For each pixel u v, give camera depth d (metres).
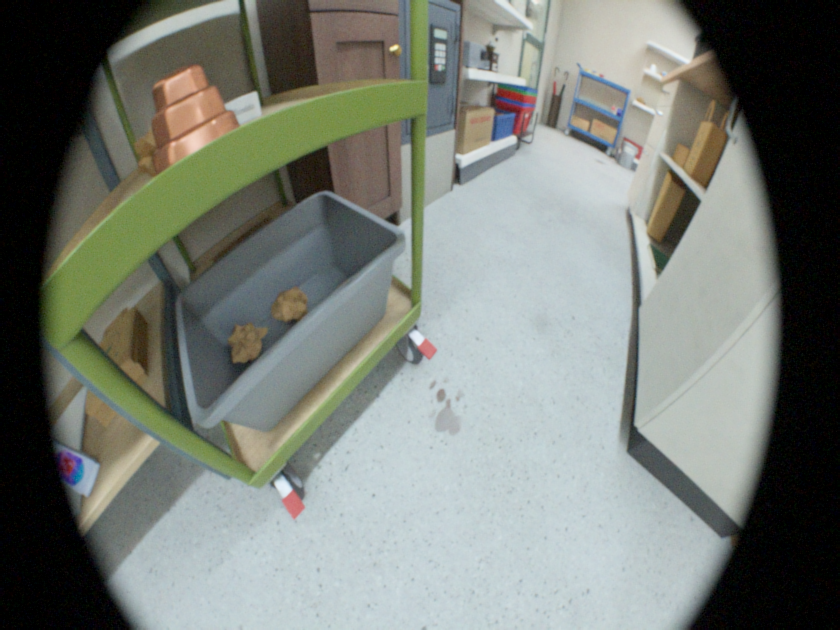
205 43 0.400
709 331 0.243
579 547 0.359
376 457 0.508
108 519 0.278
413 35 0.219
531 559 0.365
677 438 0.321
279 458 0.349
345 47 0.475
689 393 0.276
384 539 0.408
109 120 0.266
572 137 2.872
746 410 0.168
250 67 0.527
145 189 0.095
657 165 0.850
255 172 0.163
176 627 0.210
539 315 0.743
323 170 0.667
